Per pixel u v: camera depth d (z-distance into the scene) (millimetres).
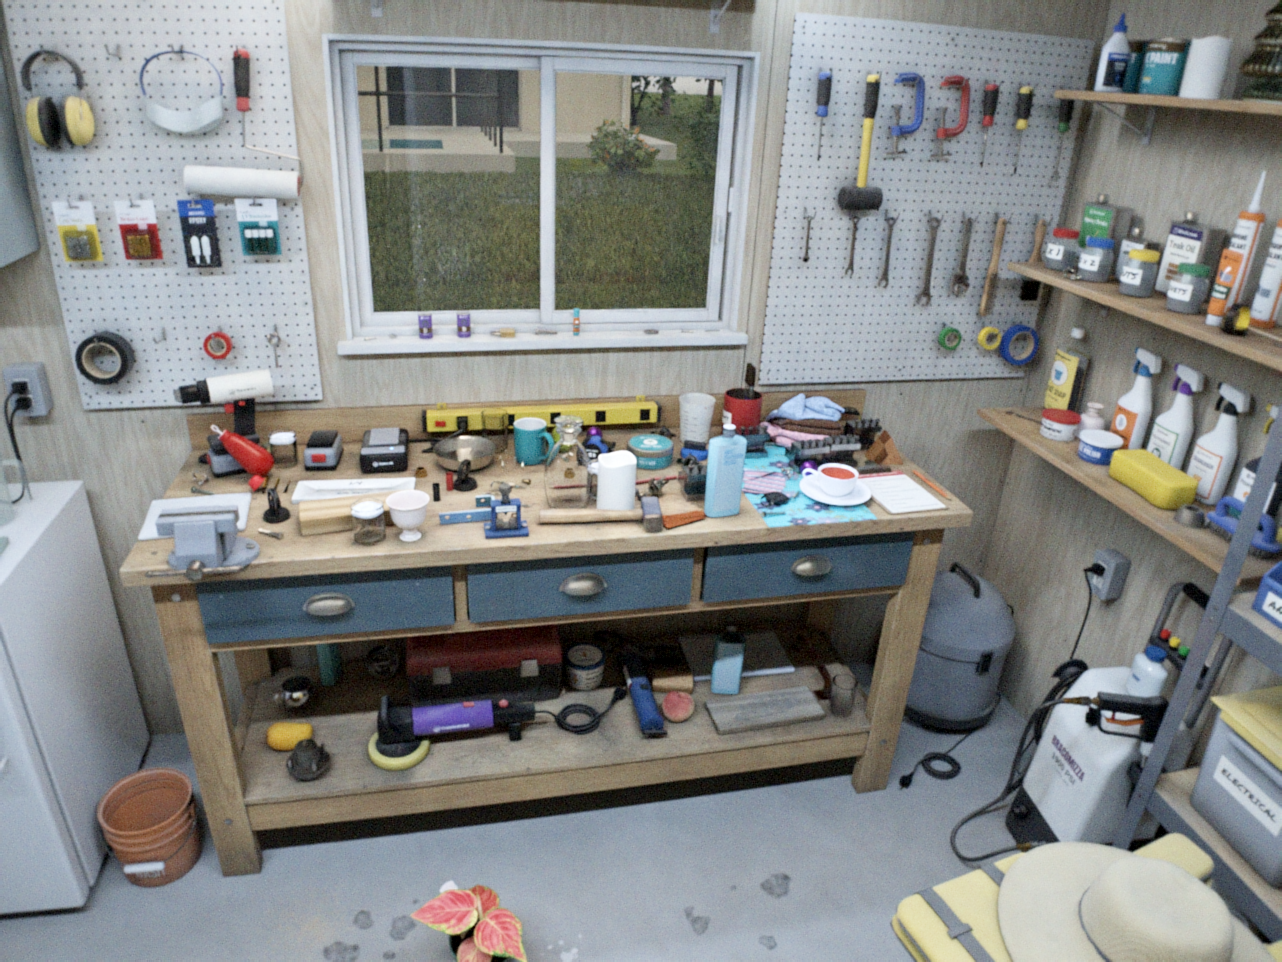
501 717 2100
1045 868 1298
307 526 1732
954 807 2320
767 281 2260
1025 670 2648
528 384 2241
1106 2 2131
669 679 2355
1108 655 2292
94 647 2044
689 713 2218
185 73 1762
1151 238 2069
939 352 2432
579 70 1984
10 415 1992
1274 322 1697
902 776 2390
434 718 2056
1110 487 1945
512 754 2108
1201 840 1531
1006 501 2705
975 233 2301
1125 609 2225
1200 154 1907
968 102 2104
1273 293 1673
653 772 2164
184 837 1981
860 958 1895
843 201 2131
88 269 1878
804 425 2256
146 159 1813
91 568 2057
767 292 2268
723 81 2064
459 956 1691
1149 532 2133
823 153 2124
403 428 2152
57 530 1883
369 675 2359
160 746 2401
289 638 1783
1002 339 2414
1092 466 2053
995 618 2444
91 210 1779
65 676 1874
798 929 1961
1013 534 2679
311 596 1732
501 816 2239
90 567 2052
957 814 2297
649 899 2024
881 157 2159
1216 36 1697
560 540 1767
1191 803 1602
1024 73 2143
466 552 1728
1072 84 2181
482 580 1802
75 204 1766
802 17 1978
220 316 1984
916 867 2132
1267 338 1620
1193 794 1597
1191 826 1558
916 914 1239
